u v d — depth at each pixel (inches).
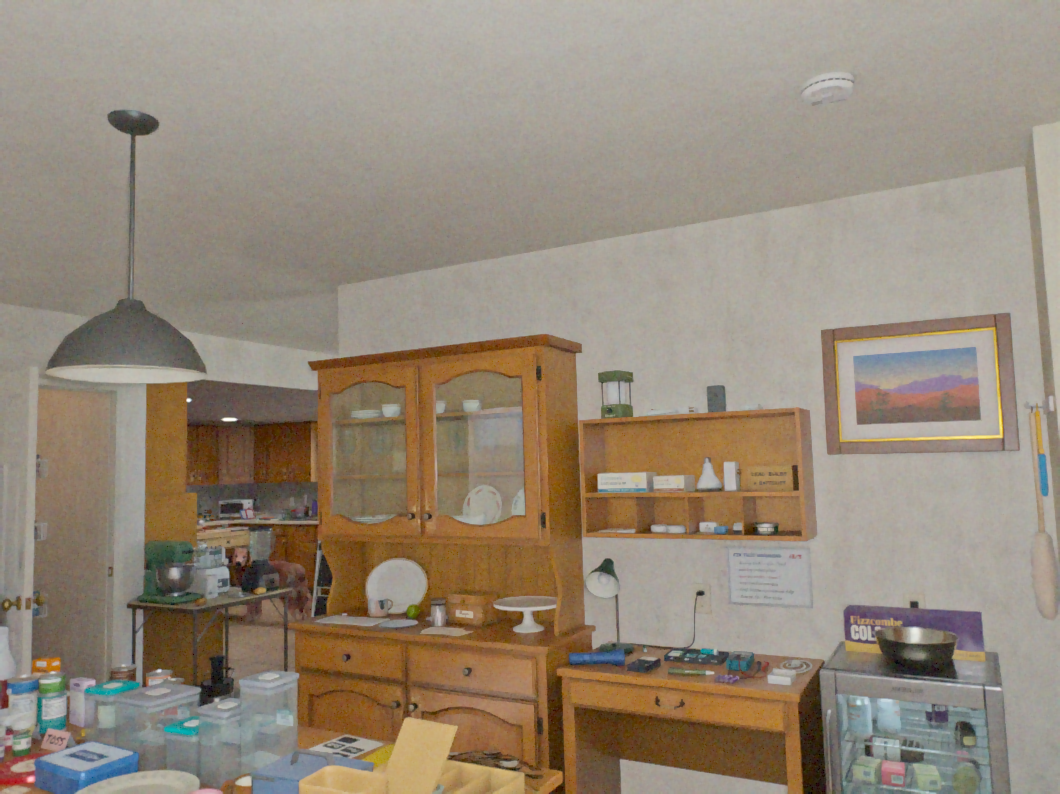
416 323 154.05
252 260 143.07
